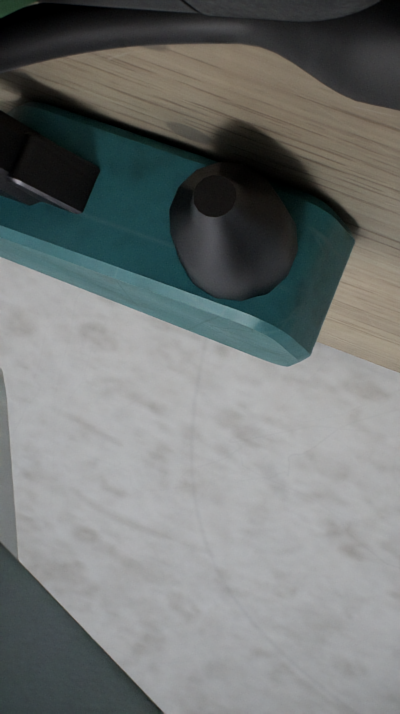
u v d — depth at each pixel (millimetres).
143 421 427
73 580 422
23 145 294
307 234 293
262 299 291
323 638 416
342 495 421
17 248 305
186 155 298
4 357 432
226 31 196
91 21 198
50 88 299
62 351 431
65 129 302
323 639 416
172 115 286
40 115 303
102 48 200
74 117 302
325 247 297
